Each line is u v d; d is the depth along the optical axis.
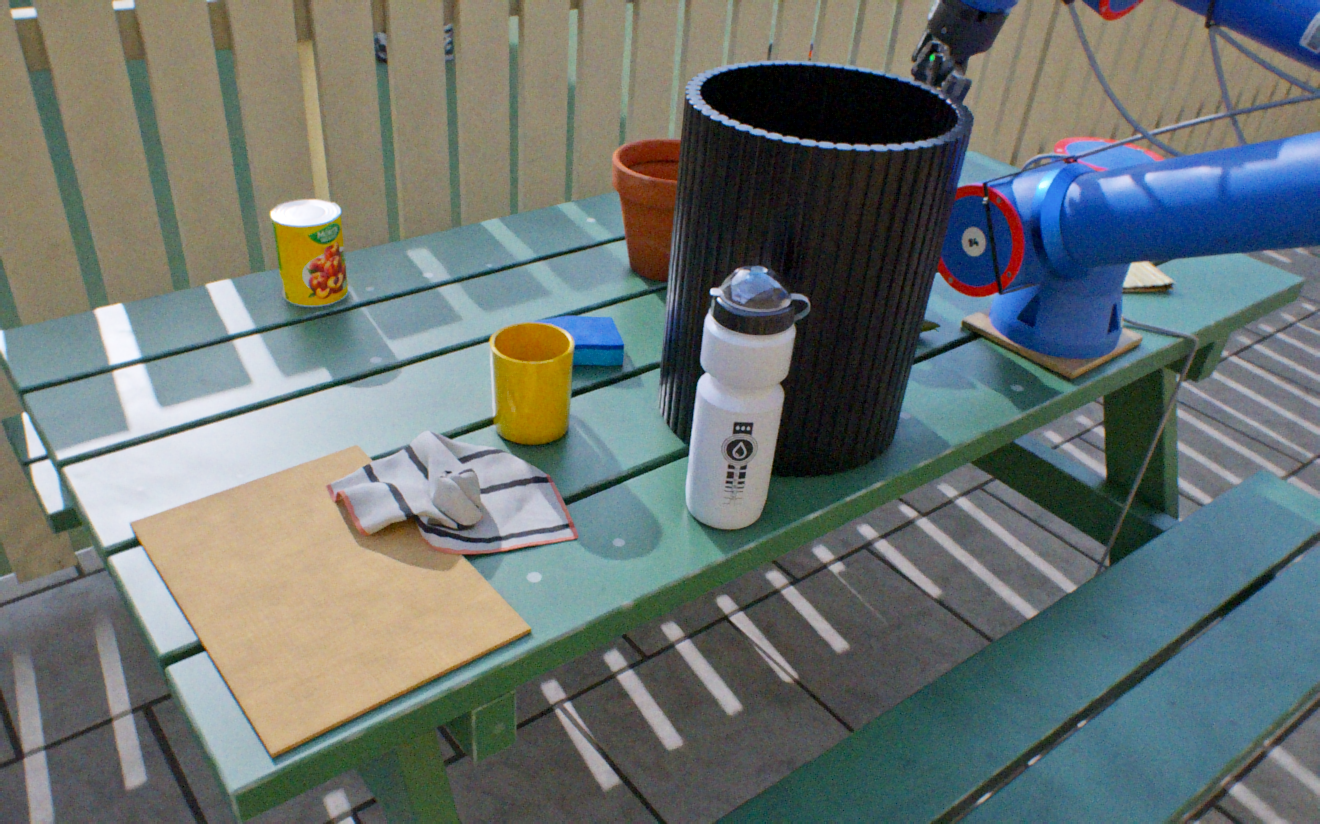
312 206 1.212
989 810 1.058
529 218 1.469
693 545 0.918
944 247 1.117
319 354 1.142
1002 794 1.075
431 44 1.729
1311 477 2.342
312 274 1.204
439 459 0.941
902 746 1.118
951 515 2.156
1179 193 0.911
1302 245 0.863
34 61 1.422
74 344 1.130
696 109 0.883
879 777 1.084
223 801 1.514
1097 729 1.152
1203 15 1.006
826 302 0.901
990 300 1.342
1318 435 2.485
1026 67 2.753
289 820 1.495
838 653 1.820
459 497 0.899
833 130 1.045
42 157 1.467
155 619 0.810
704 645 1.817
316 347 1.153
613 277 1.334
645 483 0.987
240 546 0.877
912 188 0.857
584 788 1.566
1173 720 1.169
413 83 1.744
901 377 0.996
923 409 1.120
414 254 1.356
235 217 1.677
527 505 0.948
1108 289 1.180
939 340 1.247
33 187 1.479
